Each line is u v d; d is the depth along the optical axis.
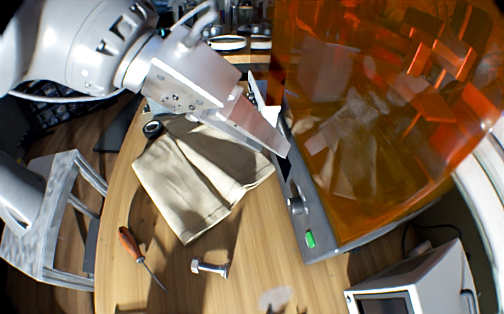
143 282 0.207
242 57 0.562
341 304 0.206
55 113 1.428
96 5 0.052
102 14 0.059
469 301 0.059
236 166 0.353
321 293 0.220
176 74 0.093
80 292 0.566
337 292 0.220
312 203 0.199
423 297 0.088
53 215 0.274
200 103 0.124
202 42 0.097
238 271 0.240
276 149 0.212
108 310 0.159
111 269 0.207
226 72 0.114
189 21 3.228
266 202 0.319
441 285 0.091
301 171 0.222
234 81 0.120
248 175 0.342
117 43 0.077
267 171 0.356
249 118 0.169
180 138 0.377
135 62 0.103
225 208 0.295
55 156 0.378
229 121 0.158
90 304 0.544
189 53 0.091
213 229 0.280
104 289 0.180
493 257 0.085
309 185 0.204
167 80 0.106
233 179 0.311
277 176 0.338
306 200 0.215
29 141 1.219
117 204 0.285
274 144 0.207
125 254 0.229
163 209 0.271
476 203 0.141
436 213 0.237
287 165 0.271
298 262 0.253
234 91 0.124
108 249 0.227
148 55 0.106
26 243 0.178
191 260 0.244
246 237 0.276
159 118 0.453
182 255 0.247
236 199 0.313
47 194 0.289
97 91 0.096
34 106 1.129
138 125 0.433
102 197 1.024
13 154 0.911
